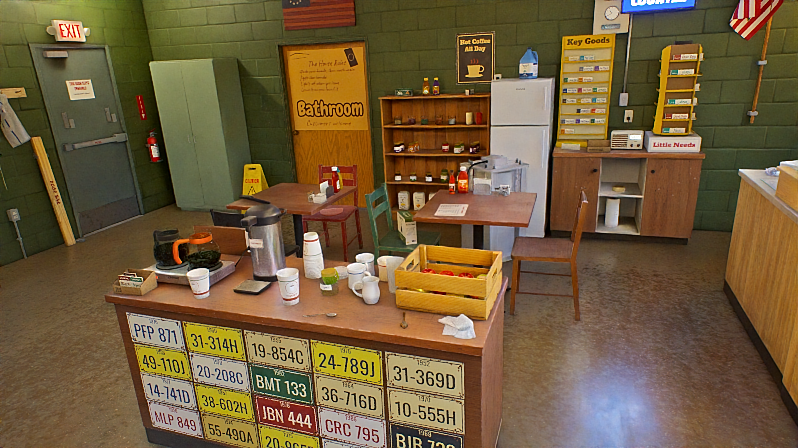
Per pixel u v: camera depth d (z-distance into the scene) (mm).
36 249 5348
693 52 4331
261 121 6369
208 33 6232
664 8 4555
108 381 3090
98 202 5998
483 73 5304
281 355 2093
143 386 2446
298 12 5745
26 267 4986
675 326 3386
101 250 5355
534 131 4700
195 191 6469
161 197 6867
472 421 1883
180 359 2302
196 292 2195
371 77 5723
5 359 3393
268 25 5940
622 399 2710
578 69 4942
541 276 4225
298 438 2209
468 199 3783
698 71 4688
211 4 6098
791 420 2517
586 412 2625
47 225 5440
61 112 5520
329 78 5970
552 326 3452
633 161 5088
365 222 5851
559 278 4172
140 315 2298
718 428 2482
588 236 5013
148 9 6405
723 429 2475
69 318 3908
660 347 3159
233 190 6297
